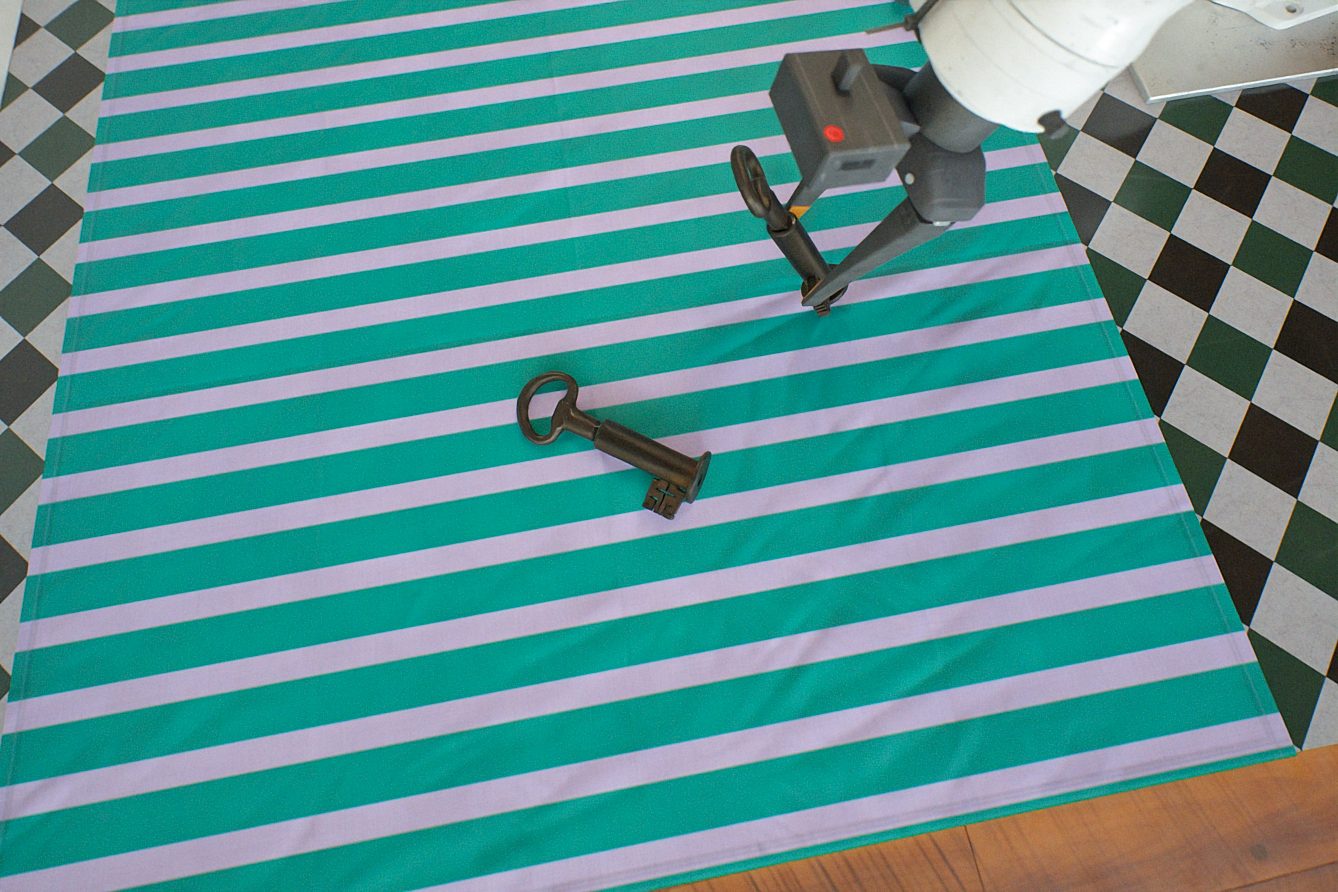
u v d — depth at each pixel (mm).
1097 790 466
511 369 574
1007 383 566
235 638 503
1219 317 586
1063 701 485
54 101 676
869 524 528
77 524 533
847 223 620
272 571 520
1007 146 647
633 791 468
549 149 651
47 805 468
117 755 478
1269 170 636
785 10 708
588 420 541
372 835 460
